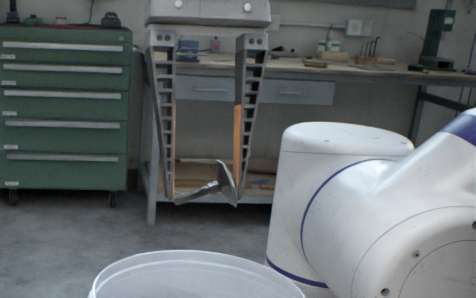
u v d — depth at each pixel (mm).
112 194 3461
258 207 3650
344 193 632
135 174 3842
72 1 3417
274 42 3593
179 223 3328
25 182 3331
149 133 3749
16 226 3173
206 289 643
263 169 3582
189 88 2992
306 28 3576
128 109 3239
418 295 540
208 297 657
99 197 3683
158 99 462
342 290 600
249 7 453
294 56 3509
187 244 3053
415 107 3761
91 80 3147
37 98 3161
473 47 3696
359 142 700
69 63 3108
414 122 3778
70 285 2569
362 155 681
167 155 483
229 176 466
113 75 3146
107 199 3654
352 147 685
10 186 3333
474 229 520
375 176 625
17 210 3402
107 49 3061
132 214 3428
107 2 3434
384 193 586
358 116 3811
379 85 3744
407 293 538
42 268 2712
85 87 3159
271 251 796
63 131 3239
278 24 3514
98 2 3430
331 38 3360
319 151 698
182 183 3285
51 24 3199
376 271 534
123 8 3453
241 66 471
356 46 3639
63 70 3084
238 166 482
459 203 532
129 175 3842
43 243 2978
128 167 3822
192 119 3736
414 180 572
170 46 457
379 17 3583
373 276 537
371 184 613
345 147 686
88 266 2755
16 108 3172
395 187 581
